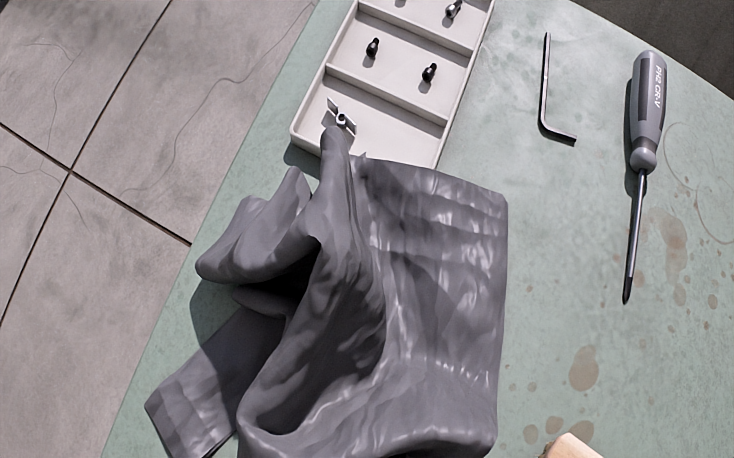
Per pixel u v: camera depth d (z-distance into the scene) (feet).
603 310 1.359
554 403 1.282
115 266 3.992
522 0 1.696
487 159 1.498
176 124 4.405
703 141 1.538
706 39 2.123
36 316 3.841
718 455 1.218
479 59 1.611
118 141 4.356
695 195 1.474
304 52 1.612
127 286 3.942
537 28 1.658
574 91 1.581
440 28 1.635
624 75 1.609
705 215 1.452
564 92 1.578
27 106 4.503
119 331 3.826
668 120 1.559
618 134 1.535
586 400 1.283
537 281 1.385
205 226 1.427
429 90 1.558
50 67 4.647
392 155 1.488
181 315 1.347
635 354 1.319
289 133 1.520
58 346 3.770
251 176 1.476
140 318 3.863
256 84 4.530
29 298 3.888
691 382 1.290
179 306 1.355
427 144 1.500
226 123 4.405
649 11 2.210
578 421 1.266
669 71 1.624
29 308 3.860
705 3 1.985
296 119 1.475
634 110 1.492
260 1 4.840
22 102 4.521
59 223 4.106
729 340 1.325
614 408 1.274
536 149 1.511
